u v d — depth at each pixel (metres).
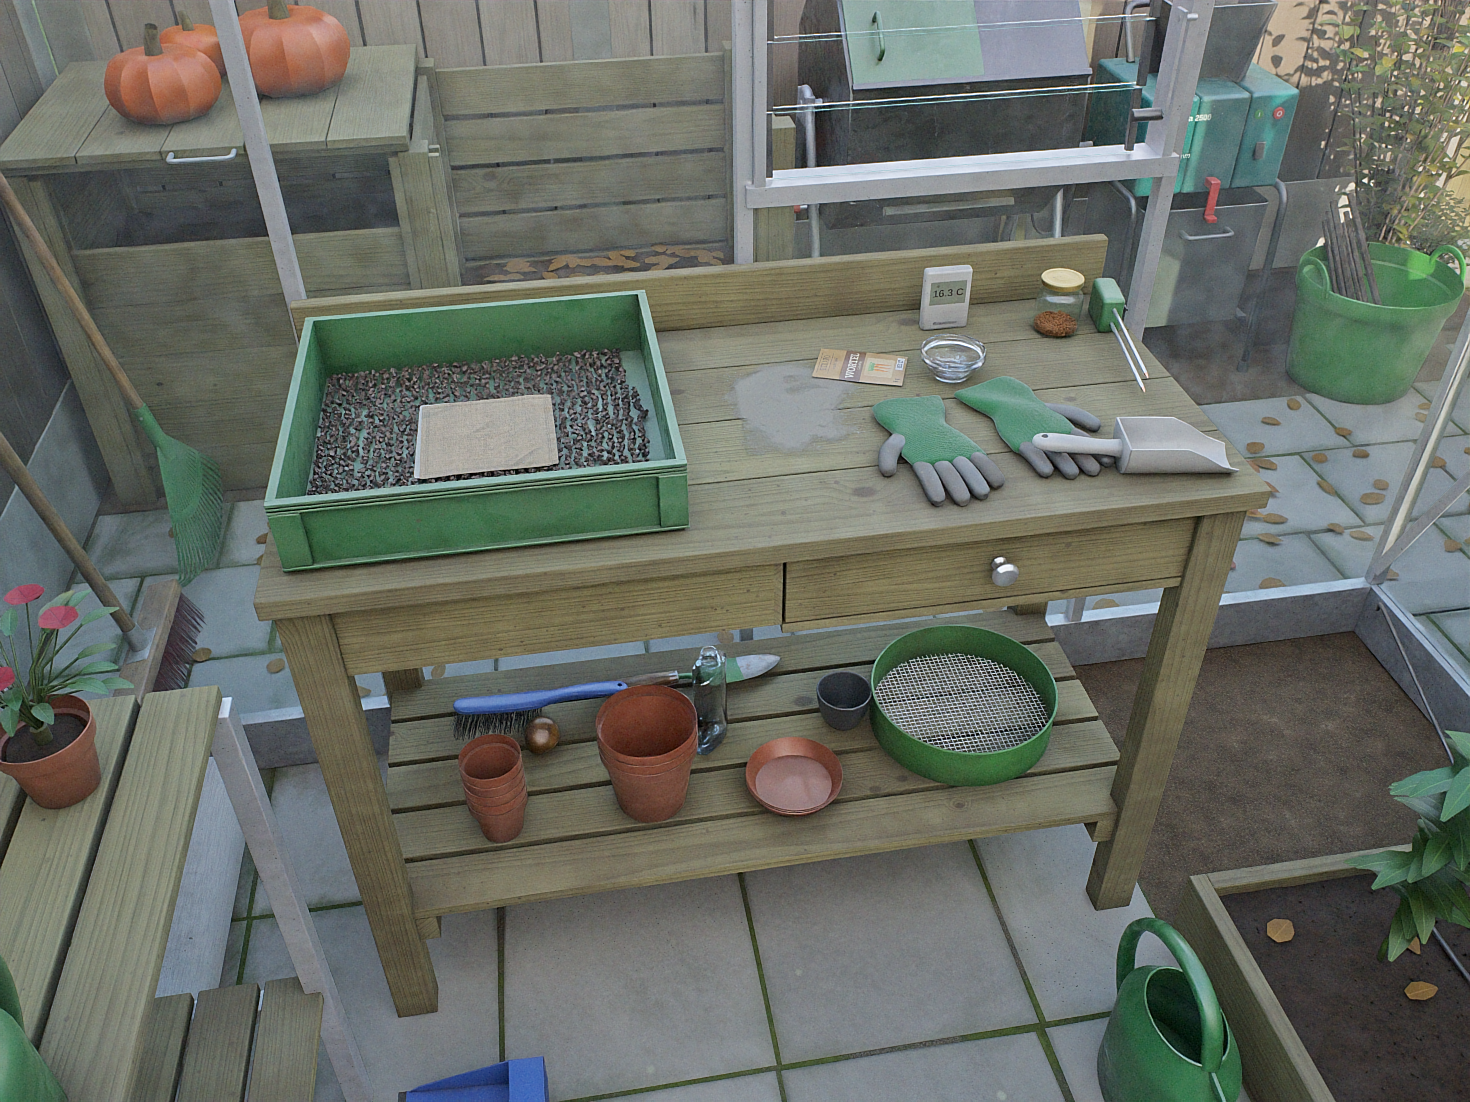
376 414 1.637
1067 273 1.807
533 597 1.467
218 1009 1.591
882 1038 1.877
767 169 1.778
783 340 1.830
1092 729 2.041
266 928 2.041
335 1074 1.841
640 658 2.186
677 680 2.109
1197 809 2.221
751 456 1.589
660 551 1.435
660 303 1.823
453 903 1.785
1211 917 1.863
